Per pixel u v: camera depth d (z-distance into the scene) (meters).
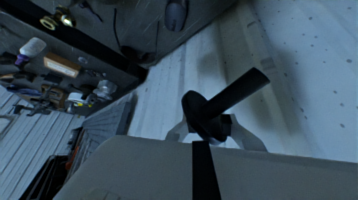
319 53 0.149
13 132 1.717
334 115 0.121
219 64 0.264
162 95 0.412
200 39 0.365
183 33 0.328
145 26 0.319
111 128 0.536
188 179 0.055
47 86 0.752
